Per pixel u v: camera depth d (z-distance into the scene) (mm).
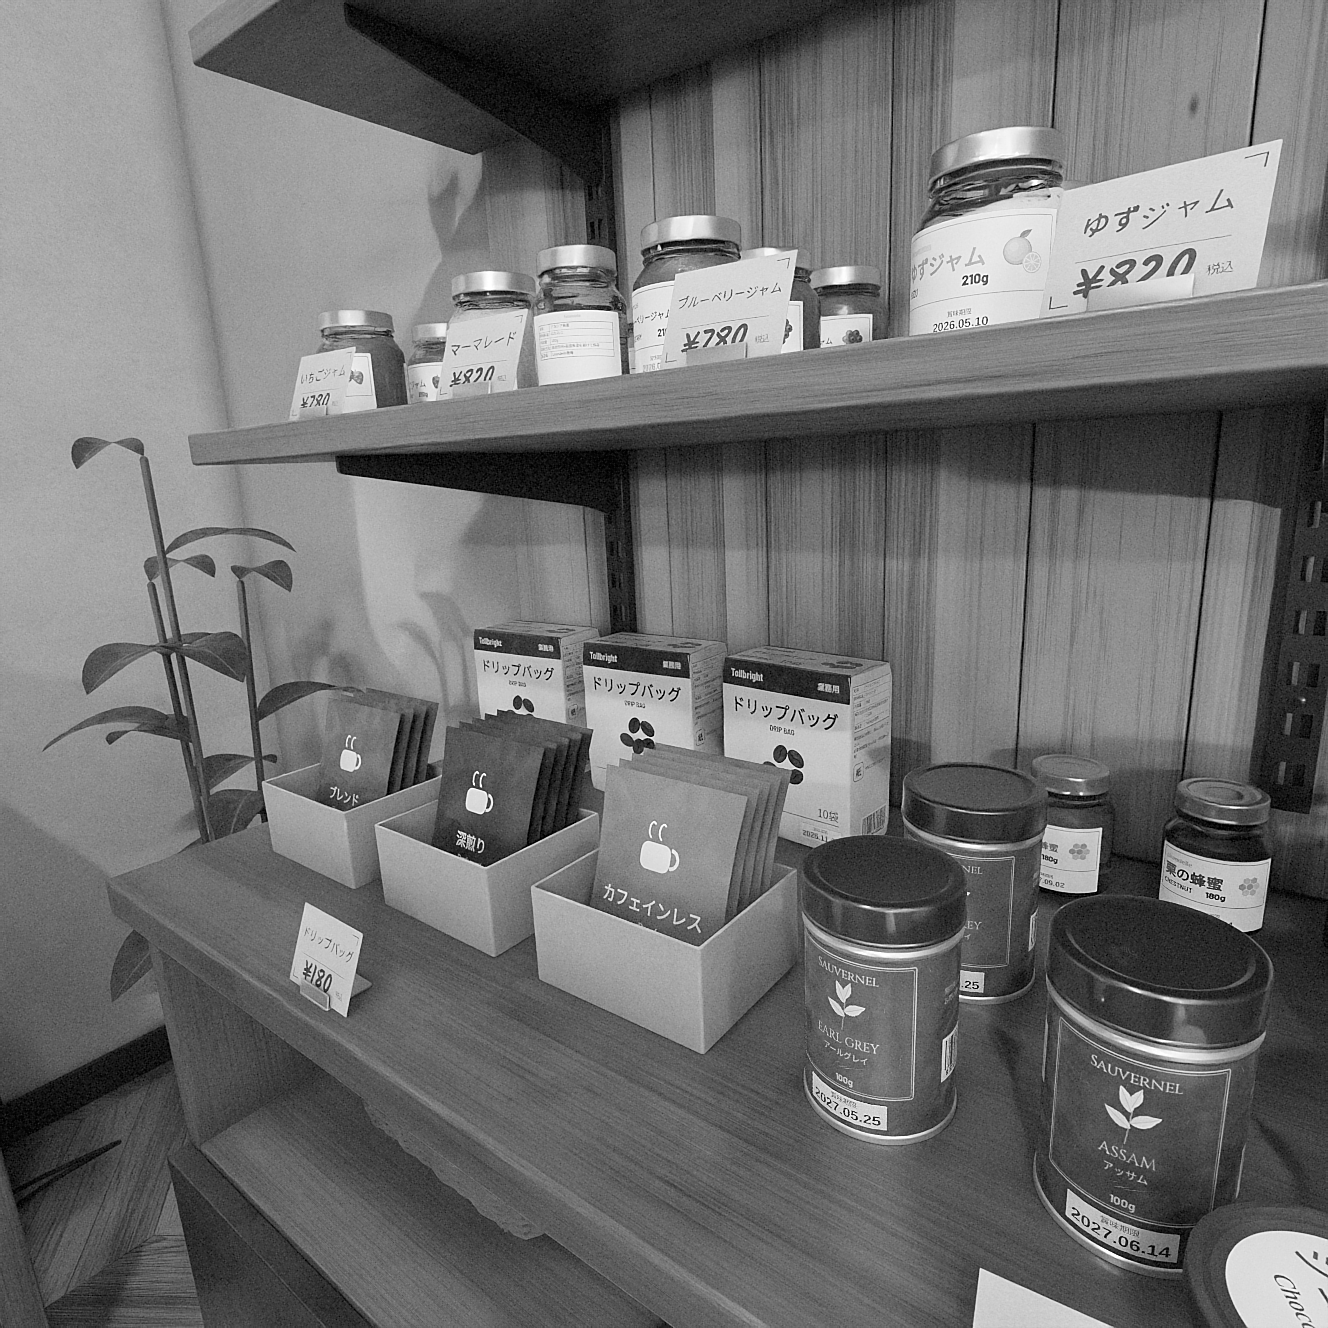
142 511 1233
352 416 514
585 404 397
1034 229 342
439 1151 402
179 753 1312
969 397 291
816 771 623
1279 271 484
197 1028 692
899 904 337
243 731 1387
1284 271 483
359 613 1199
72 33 1106
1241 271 250
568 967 471
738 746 672
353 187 1008
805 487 699
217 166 1179
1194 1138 284
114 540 1209
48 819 1183
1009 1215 325
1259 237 249
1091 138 526
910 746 690
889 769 647
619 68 662
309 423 544
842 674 595
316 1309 566
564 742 560
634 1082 405
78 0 1107
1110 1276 300
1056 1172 319
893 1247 314
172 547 933
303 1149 695
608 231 753
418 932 548
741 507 741
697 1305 305
